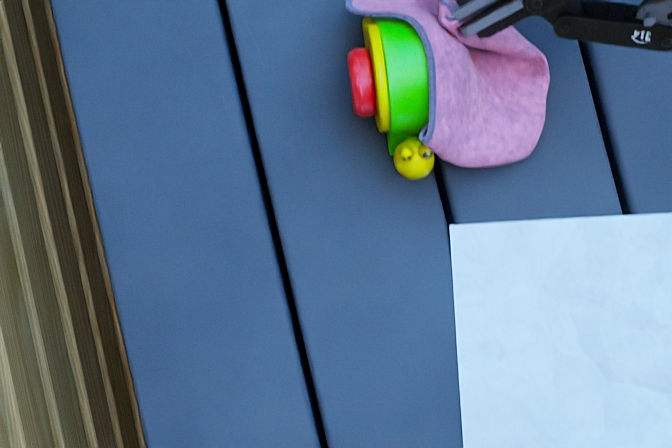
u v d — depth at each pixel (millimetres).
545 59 397
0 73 546
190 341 407
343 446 404
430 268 409
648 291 408
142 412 405
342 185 412
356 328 408
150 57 416
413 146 378
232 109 415
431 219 411
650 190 412
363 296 409
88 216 667
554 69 416
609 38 326
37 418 473
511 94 406
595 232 409
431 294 409
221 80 416
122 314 408
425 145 358
